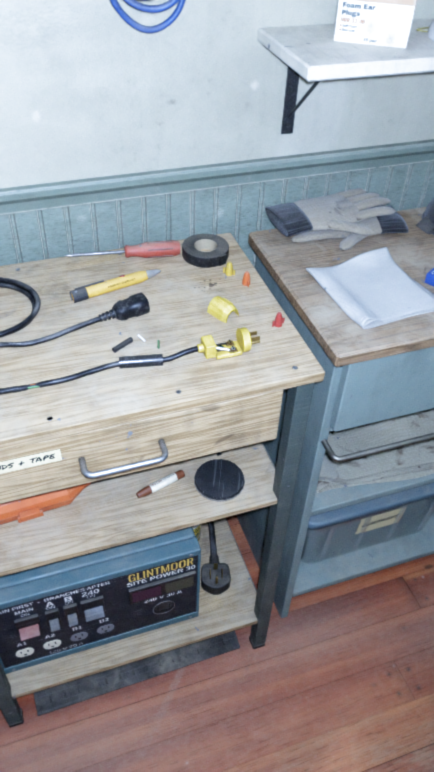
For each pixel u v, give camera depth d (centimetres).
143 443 89.6
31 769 129.3
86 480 90.8
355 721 138.2
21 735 133.8
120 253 110.2
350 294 103.7
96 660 132.7
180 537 122.6
